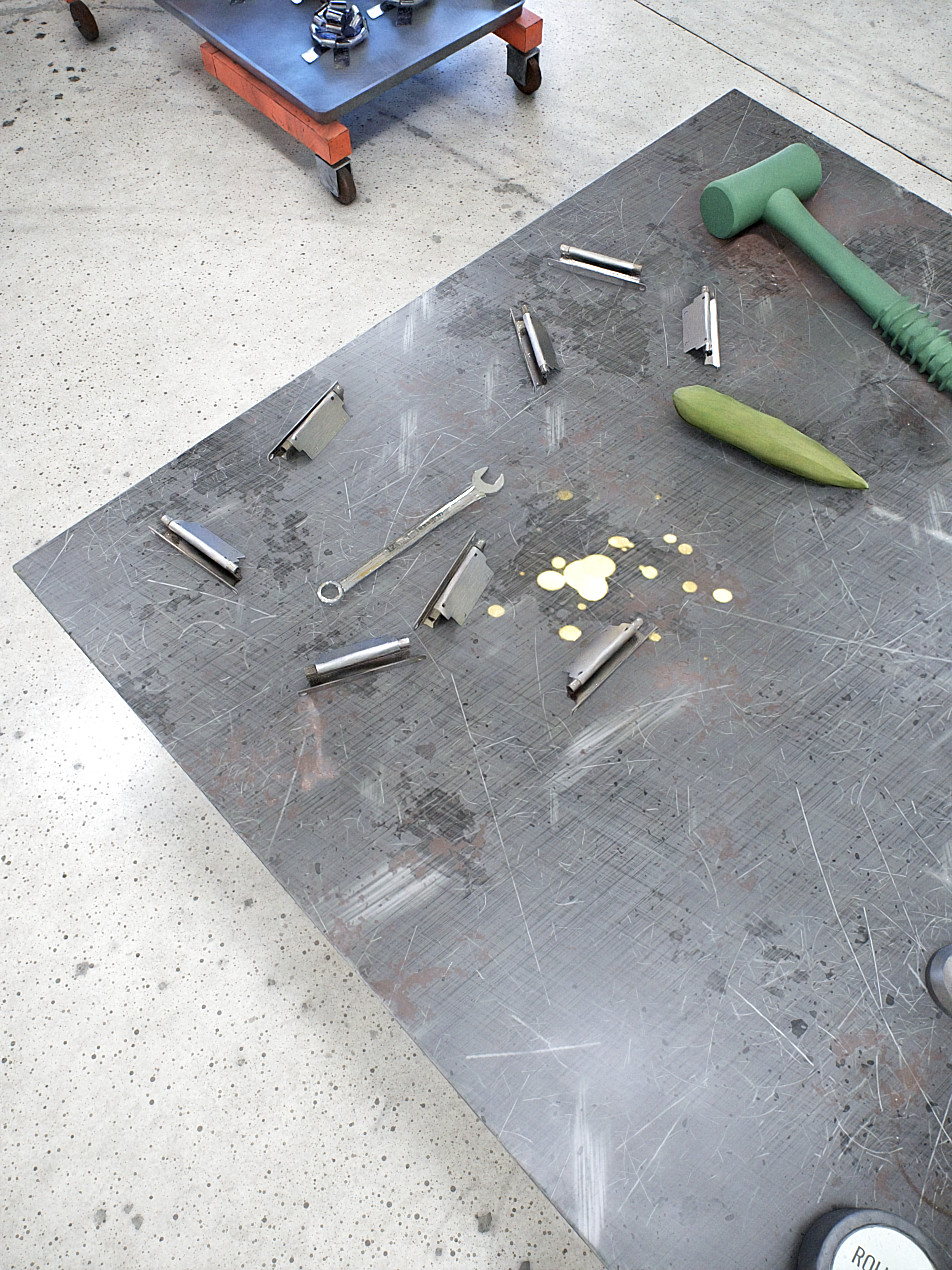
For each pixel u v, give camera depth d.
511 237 0.938
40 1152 1.327
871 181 0.979
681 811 0.671
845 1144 0.576
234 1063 1.380
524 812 0.670
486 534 0.777
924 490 0.800
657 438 0.824
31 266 2.125
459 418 0.832
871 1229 0.522
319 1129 1.342
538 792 0.676
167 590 0.750
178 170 2.276
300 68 2.173
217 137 2.333
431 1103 1.358
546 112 2.387
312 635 0.733
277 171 2.277
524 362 0.860
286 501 0.790
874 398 0.846
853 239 0.940
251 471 0.804
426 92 2.420
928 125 2.373
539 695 0.711
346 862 0.653
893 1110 0.585
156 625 0.736
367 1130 1.342
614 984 0.617
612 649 0.709
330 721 0.700
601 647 0.715
